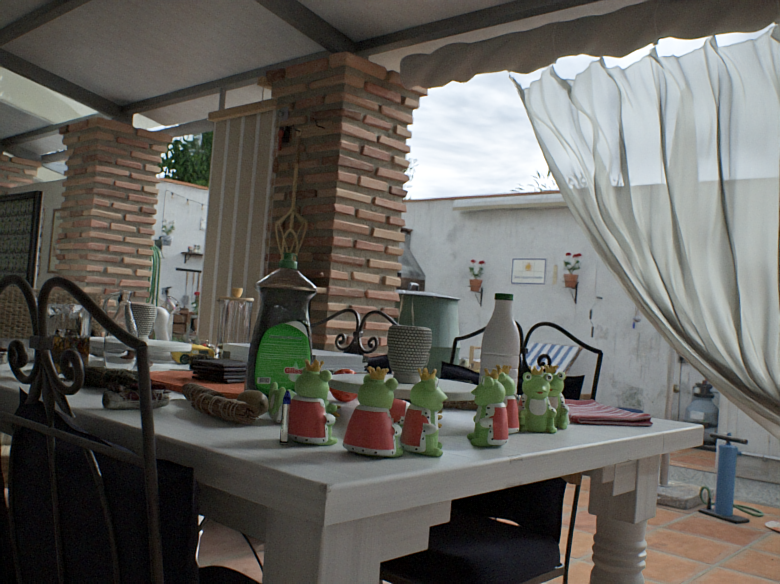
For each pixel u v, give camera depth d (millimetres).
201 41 3698
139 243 4745
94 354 2111
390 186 3333
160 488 823
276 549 859
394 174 3336
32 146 6207
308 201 3213
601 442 1214
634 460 1395
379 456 942
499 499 1854
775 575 3057
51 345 924
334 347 3121
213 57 3852
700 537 3592
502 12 2866
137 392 1187
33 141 6052
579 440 1209
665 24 2452
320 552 812
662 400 7206
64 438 906
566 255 7749
